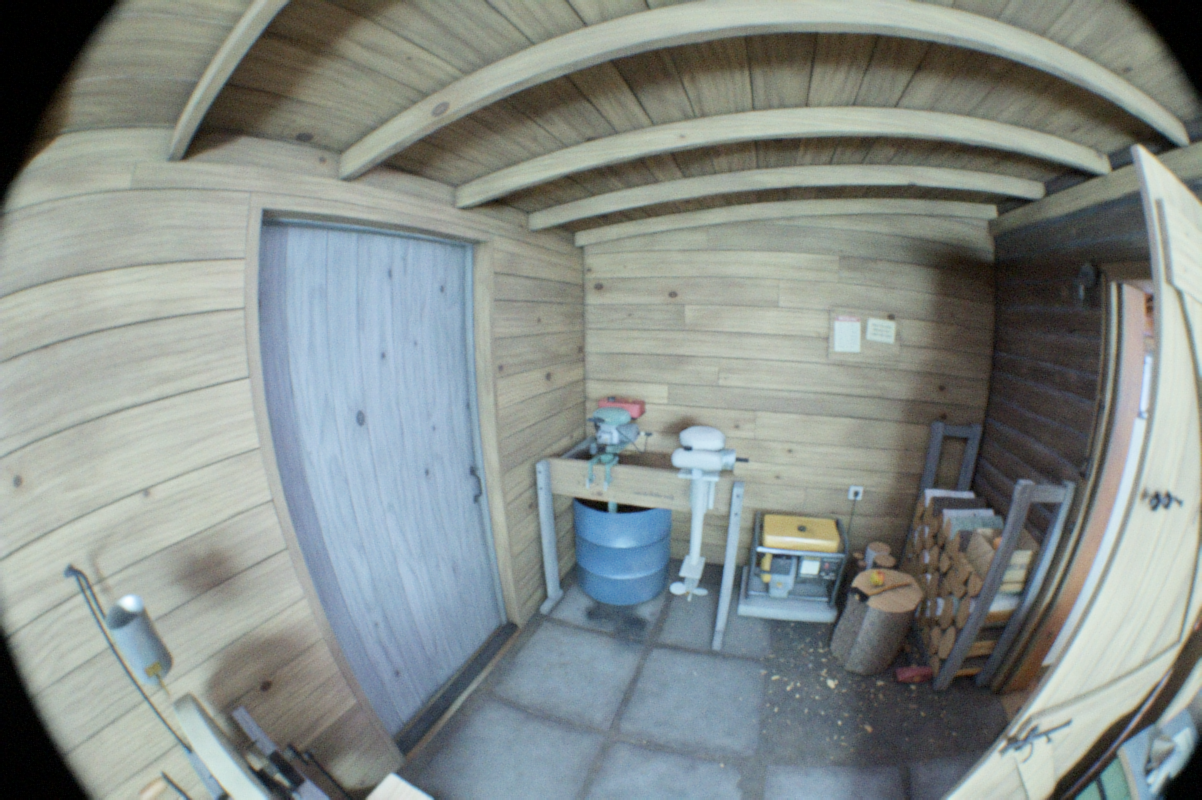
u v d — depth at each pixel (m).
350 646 1.080
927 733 1.086
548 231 2.076
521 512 2.006
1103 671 0.258
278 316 0.843
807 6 0.445
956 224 1.708
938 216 1.739
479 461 1.801
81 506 0.242
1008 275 1.543
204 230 0.501
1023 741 0.301
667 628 2.063
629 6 0.523
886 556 2.057
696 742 1.320
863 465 2.223
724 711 1.474
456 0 0.420
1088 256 0.825
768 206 2.008
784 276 2.140
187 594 0.490
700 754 1.260
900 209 1.763
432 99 0.717
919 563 1.891
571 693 1.602
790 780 1.066
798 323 2.176
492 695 1.547
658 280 2.369
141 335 0.399
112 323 0.318
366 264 1.121
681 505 1.941
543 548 2.177
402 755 1.079
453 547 1.672
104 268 0.266
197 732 0.253
